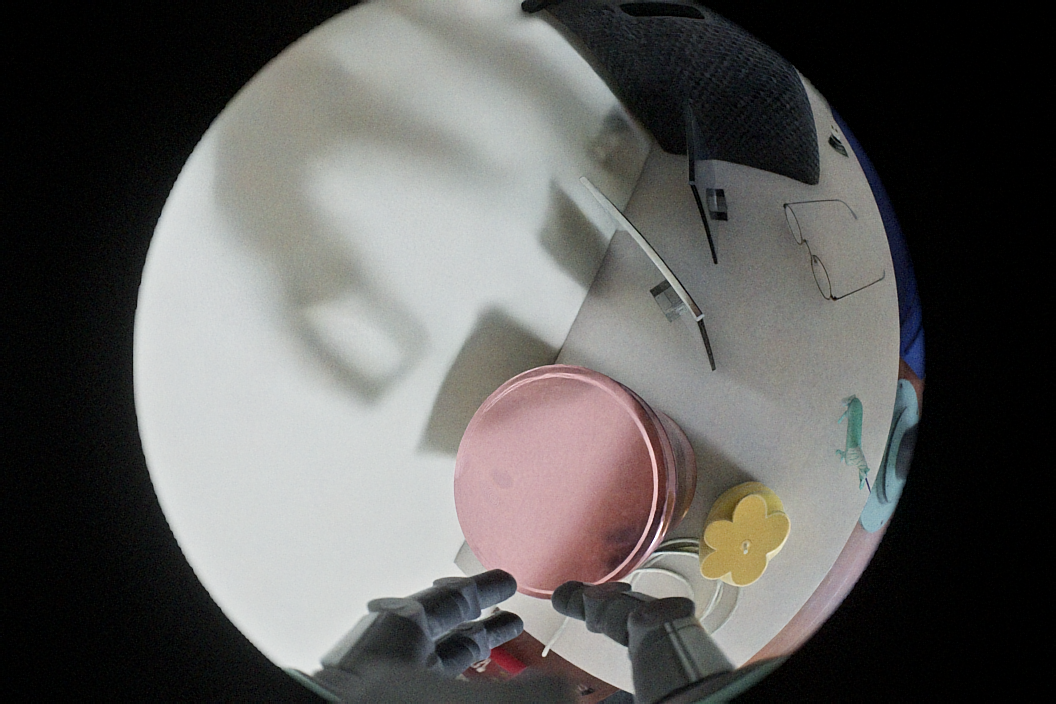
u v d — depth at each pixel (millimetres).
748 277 261
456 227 238
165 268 59
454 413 302
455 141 203
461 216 237
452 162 210
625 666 191
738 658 113
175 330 85
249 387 153
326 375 201
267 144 98
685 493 191
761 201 259
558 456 182
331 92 110
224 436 137
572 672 370
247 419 154
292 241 150
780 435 206
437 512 328
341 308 195
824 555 118
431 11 100
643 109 288
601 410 175
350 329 205
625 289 349
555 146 270
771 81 97
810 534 145
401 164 183
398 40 112
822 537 132
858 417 119
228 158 74
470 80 179
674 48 145
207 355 118
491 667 461
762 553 117
